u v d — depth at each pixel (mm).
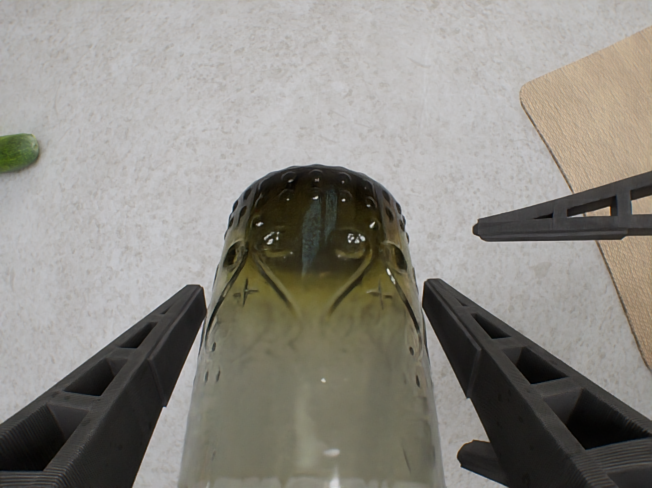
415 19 344
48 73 326
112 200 311
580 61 344
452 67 338
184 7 338
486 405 59
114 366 60
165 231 309
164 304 82
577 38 353
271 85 328
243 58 331
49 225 306
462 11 348
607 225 64
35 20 334
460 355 71
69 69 327
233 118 323
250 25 337
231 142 320
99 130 319
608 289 316
